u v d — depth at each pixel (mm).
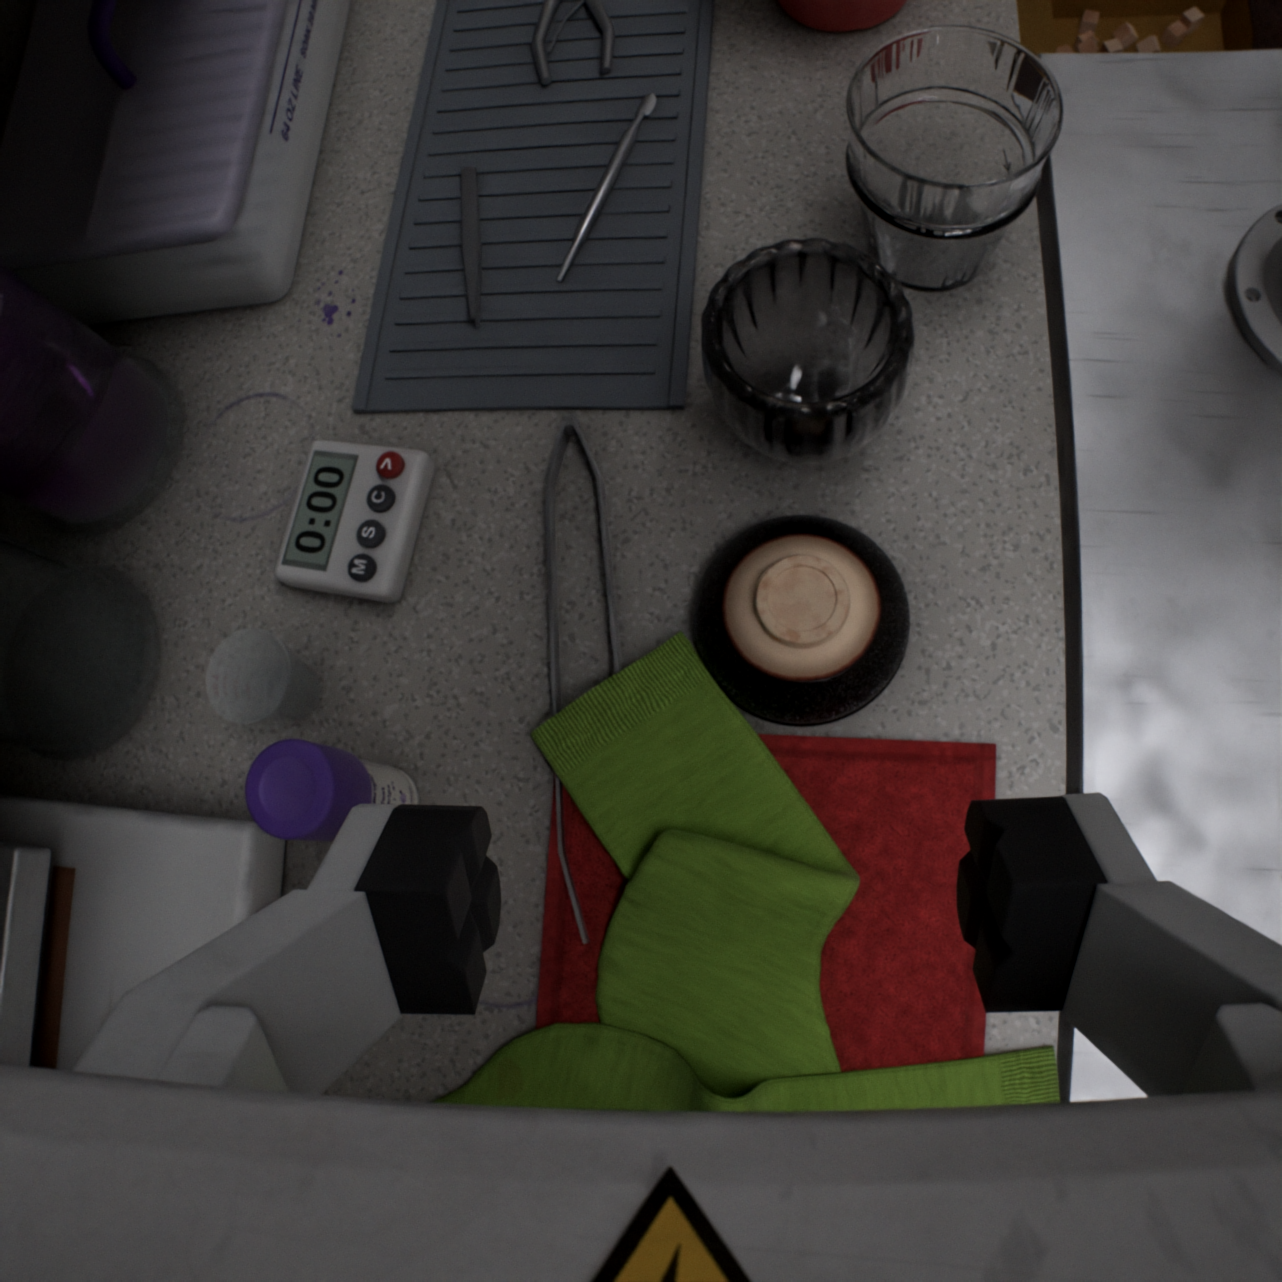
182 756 449
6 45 487
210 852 395
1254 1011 66
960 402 420
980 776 386
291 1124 56
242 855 393
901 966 377
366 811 102
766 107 466
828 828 392
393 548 431
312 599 453
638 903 387
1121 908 81
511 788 420
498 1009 403
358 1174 52
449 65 500
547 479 433
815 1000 378
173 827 400
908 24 463
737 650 388
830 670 379
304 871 428
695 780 402
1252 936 74
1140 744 426
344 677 443
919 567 409
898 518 415
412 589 445
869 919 383
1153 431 451
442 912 90
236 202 421
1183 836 415
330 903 88
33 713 469
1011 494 409
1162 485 446
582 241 458
